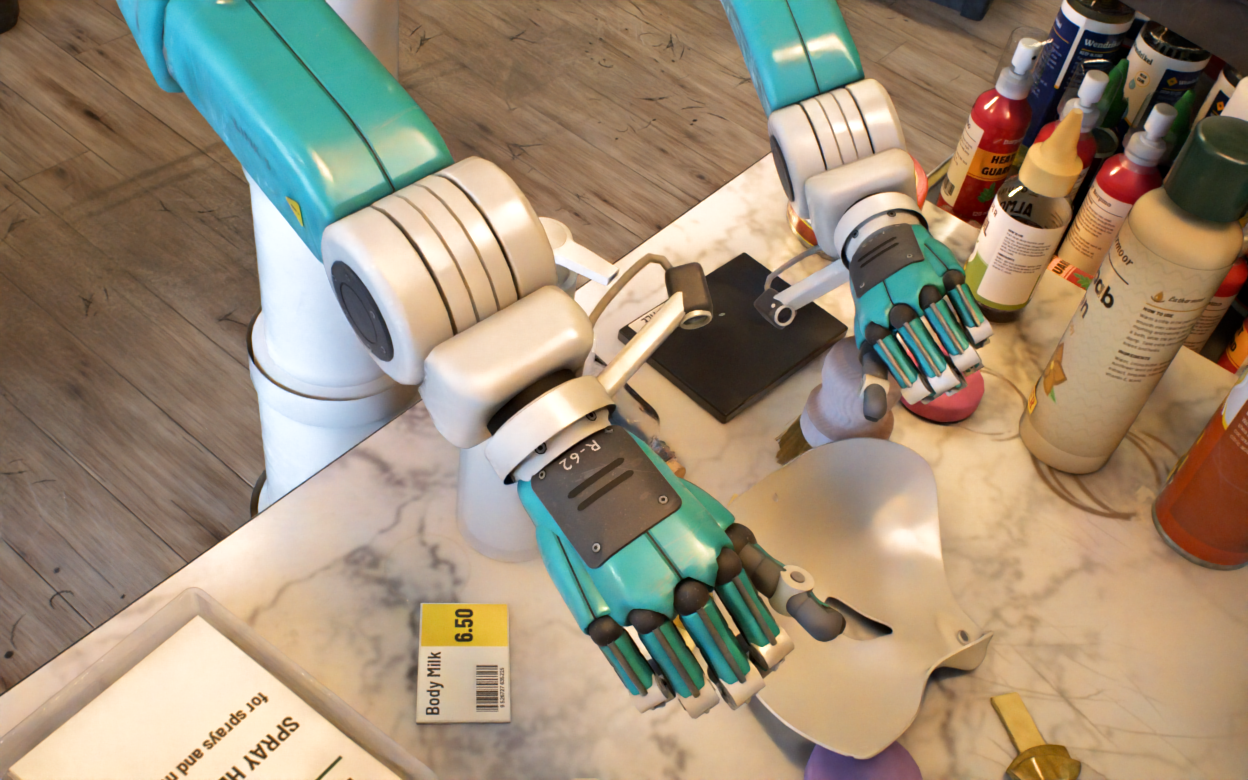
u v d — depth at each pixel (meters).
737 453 0.743
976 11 2.906
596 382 0.411
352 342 0.939
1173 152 0.997
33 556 1.675
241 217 2.165
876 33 2.836
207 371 1.925
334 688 0.610
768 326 0.806
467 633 0.637
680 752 0.610
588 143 2.431
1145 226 0.655
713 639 0.380
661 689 0.386
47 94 2.315
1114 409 0.722
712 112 2.552
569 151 2.406
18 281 1.998
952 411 0.770
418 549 0.669
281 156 0.424
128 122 2.293
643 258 0.451
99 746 0.566
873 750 0.573
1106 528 0.741
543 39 2.649
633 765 0.603
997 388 0.808
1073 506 0.749
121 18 2.501
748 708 0.631
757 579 0.393
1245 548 0.716
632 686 0.385
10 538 1.689
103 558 1.686
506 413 0.404
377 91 0.435
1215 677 0.681
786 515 0.678
